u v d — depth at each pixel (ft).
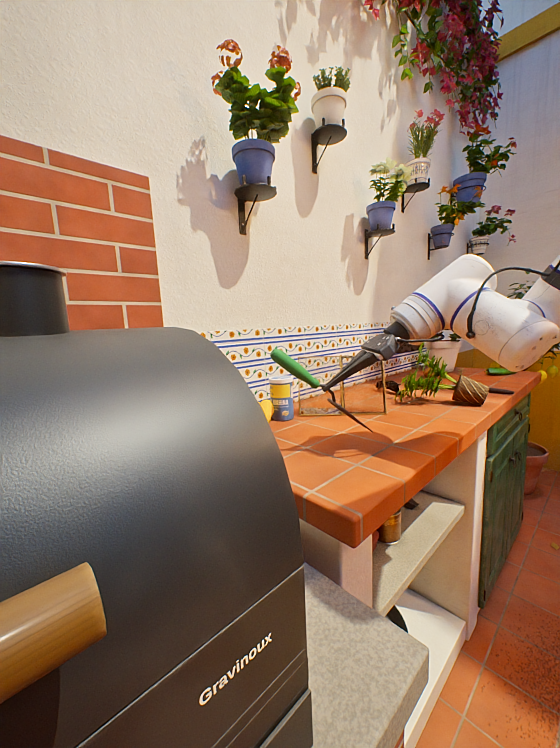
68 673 0.494
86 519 0.560
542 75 6.973
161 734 0.600
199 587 0.648
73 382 0.700
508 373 5.023
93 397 0.688
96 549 0.551
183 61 2.660
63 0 2.089
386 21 4.639
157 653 0.587
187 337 1.046
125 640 0.551
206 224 2.921
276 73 2.615
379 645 1.250
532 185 7.343
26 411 0.607
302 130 3.658
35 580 0.493
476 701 3.174
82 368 0.744
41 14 2.020
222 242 3.051
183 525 0.653
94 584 0.378
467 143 7.204
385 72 4.724
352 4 4.088
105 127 2.310
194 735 0.653
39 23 2.016
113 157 2.360
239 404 0.870
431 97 5.808
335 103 3.428
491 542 3.938
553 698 3.170
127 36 2.361
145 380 0.784
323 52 3.793
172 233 2.710
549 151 7.058
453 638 3.548
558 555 5.035
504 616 4.056
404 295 5.692
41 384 0.666
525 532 5.601
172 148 2.654
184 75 2.675
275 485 0.823
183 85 2.675
